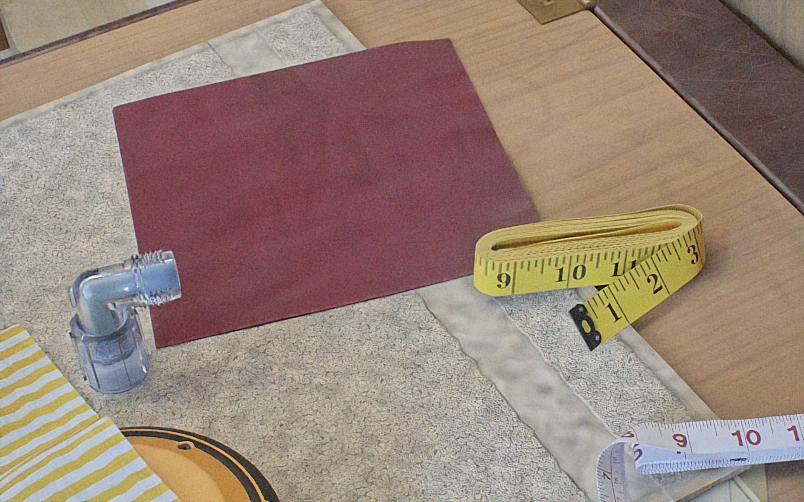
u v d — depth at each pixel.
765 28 0.910
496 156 0.843
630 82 0.885
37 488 0.647
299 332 0.763
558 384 0.725
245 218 0.823
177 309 0.780
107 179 0.859
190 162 0.860
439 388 0.730
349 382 0.737
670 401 0.712
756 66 0.885
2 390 0.751
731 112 0.858
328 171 0.844
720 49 0.899
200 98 0.899
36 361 0.763
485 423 0.712
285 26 0.944
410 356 0.746
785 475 0.681
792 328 0.742
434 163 0.841
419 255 0.792
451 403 0.723
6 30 2.045
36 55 0.958
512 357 0.739
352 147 0.856
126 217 0.834
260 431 0.721
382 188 0.830
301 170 0.846
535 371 0.732
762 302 0.756
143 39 0.957
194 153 0.865
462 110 0.875
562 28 0.926
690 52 0.899
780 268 0.771
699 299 0.761
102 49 0.953
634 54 0.903
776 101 0.862
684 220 0.770
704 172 0.826
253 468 0.660
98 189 0.853
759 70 0.882
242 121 0.881
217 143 0.869
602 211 0.811
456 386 0.730
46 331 0.779
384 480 0.694
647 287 0.751
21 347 0.771
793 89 0.868
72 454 0.658
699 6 0.930
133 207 0.837
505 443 0.703
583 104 0.874
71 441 0.666
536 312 0.759
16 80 0.939
